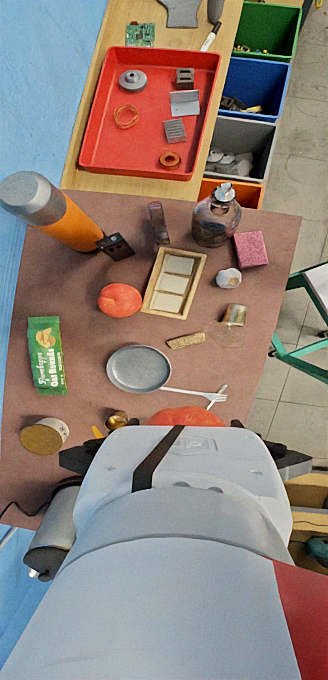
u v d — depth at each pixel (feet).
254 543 0.233
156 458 0.411
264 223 1.814
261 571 0.198
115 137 2.199
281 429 5.127
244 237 1.770
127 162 2.232
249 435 0.605
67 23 1.541
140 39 2.031
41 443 1.960
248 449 0.518
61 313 1.997
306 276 1.854
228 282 1.760
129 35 2.027
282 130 4.243
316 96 4.100
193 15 1.954
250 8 3.079
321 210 4.440
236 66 3.292
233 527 0.248
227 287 1.805
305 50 3.962
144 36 2.024
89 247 1.760
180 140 2.158
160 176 2.180
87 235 1.583
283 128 4.235
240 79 3.510
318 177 4.347
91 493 0.369
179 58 1.966
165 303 1.895
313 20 3.852
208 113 1.975
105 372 2.052
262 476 0.409
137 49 1.917
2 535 2.485
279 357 4.347
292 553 3.782
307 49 3.956
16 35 1.223
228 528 0.244
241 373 1.995
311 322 4.770
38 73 1.485
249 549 0.224
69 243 1.599
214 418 0.853
